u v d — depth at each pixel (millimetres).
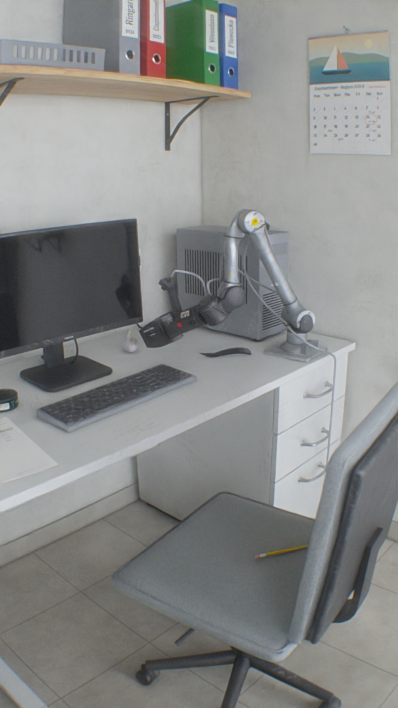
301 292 1996
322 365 1769
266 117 1912
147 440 1216
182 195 2133
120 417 1319
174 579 1130
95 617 1585
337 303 1905
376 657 1382
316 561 844
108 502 2140
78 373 1572
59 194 1730
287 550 1211
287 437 1696
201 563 1180
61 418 1262
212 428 1833
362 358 1885
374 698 1233
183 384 1507
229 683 1224
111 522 2100
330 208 1834
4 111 1514
